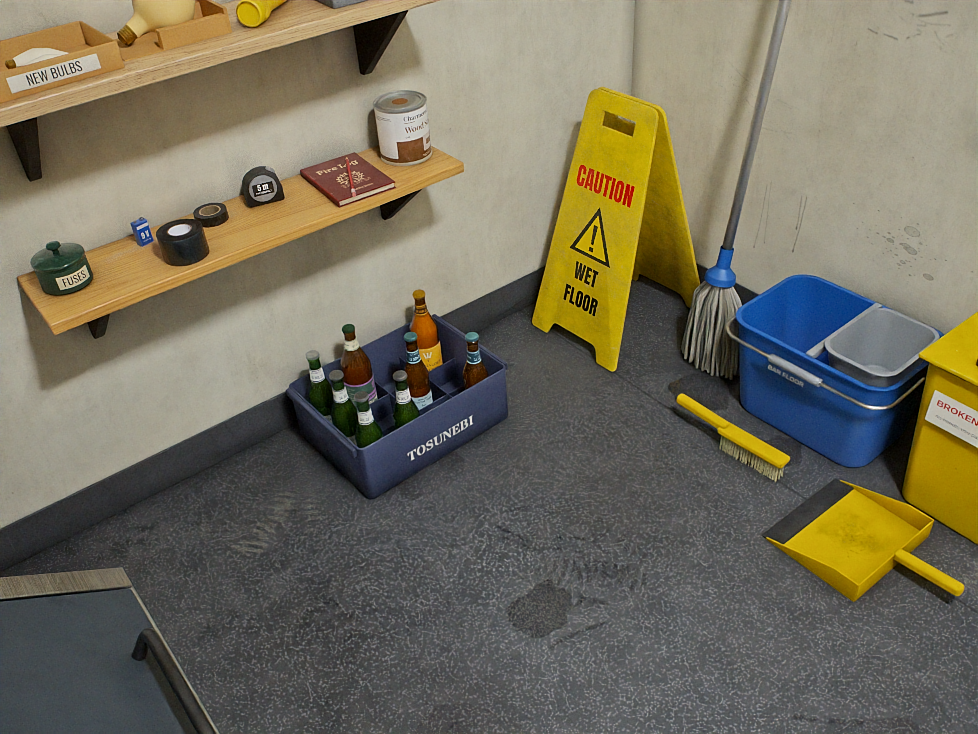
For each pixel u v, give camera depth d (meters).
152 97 1.600
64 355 1.724
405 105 1.804
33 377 1.706
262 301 1.945
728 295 2.078
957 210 1.771
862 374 1.794
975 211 1.743
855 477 1.916
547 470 1.987
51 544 1.896
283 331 2.016
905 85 1.747
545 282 2.339
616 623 1.667
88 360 1.759
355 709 1.562
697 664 1.590
